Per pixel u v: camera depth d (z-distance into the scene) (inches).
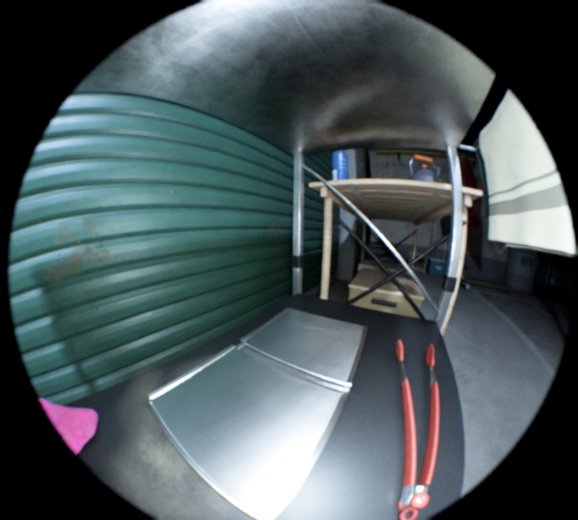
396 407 5.39
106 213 9.03
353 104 7.58
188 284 18.78
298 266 20.73
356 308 16.98
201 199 18.31
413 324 12.75
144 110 7.75
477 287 53.40
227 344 10.90
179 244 16.99
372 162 94.99
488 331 21.35
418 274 81.31
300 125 11.30
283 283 37.71
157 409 4.23
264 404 5.95
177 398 5.26
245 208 25.06
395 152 81.10
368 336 11.89
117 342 10.61
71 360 4.87
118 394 4.11
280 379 7.56
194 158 15.79
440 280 68.41
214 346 10.48
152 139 10.54
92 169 5.99
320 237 50.84
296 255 20.74
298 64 4.37
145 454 2.02
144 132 9.28
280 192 31.45
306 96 7.36
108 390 3.91
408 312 23.79
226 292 24.35
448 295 11.61
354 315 15.48
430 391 5.59
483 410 6.51
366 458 3.24
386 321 13.88
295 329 12.45
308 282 48.58
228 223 22.78
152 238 14.11
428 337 10.42
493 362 12.70
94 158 5.80
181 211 16.53
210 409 5.20
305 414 5.46
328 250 24.28
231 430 4.39
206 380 6.87
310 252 46.84
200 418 4.60
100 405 2.73
